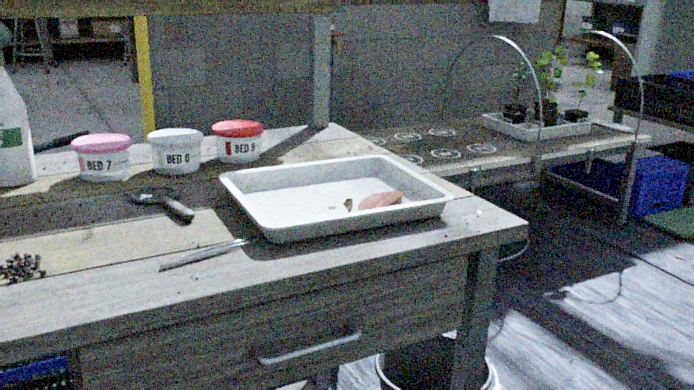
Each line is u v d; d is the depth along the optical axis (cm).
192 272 83.2
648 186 330.5
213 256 87.6
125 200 105.3
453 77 479.0
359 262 87.8
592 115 541.7
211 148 133.1
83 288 78.6
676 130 503.7
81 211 100.6
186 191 109.9
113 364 75.8
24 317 72.2
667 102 392.5
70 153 127.2
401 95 461.6
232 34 387.8
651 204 336.0
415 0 441.8
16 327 70.3
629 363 214.6
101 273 82.2
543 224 321.7
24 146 108.4
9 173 108.1
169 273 82.8
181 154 115.7
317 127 150.0
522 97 519.3
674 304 251.8
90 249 88.4
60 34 705.7
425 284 96.4
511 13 465.4
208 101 394.0
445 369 182.3
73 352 77.9
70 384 164.0
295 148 134.9
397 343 97.5
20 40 669.6
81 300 76.0
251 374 86.1
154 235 93.2
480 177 266.3
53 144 234.7
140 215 99.8
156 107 379.9
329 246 91.6
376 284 91.7
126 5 119.7
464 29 469.7
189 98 387.7
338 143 139.3
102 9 117.9
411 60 456.1
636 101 371.6
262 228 92.6
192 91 387.2
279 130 147.5
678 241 307.5
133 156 126.7
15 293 77.0
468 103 494.0
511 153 274.4
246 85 402.5
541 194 361.4
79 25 743.2
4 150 106.5
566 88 645.9
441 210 101.8
